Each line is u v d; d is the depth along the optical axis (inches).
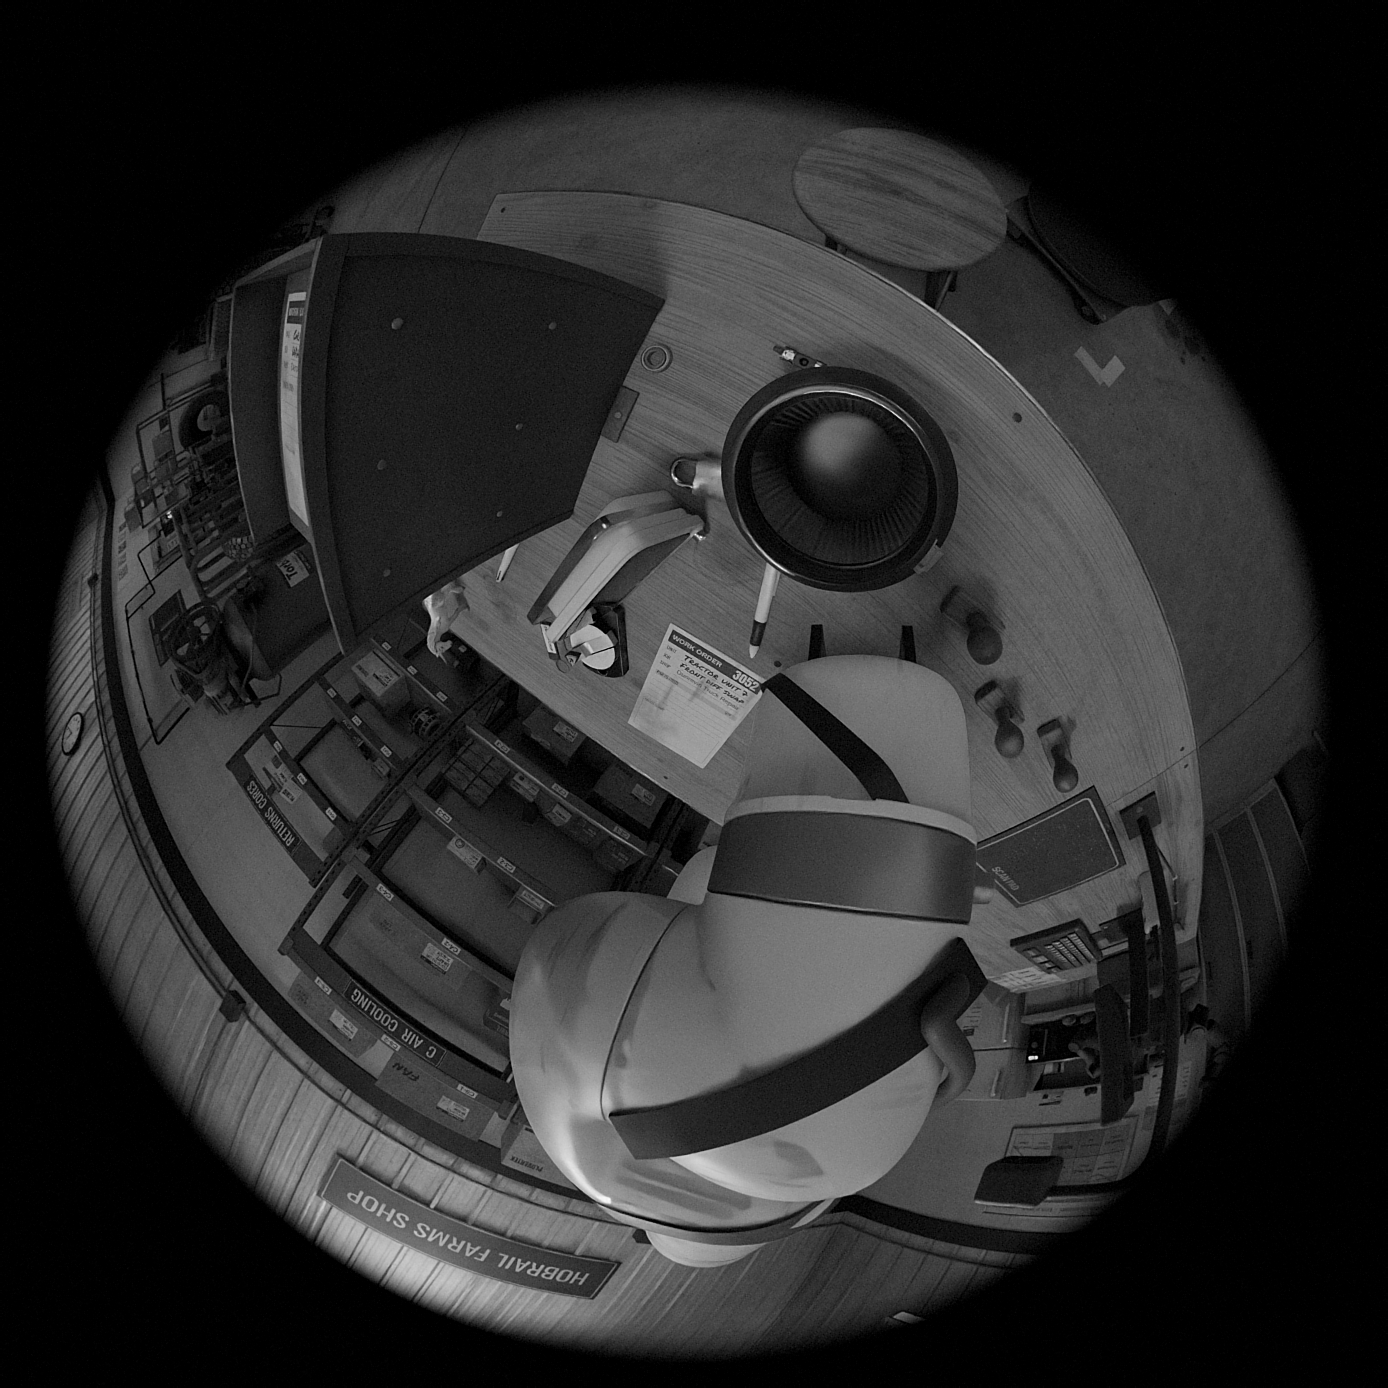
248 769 39.42
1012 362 18.72
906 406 5.40
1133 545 6.30
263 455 5.37
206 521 36.90
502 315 4.69
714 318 8.11
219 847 38.24
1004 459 7.64
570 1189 36.65
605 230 5.73
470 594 22.32
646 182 13.53
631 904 3.77
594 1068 2.30
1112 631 8.61
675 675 20.03
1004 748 11.44
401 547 7.93
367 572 7.26
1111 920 17.07
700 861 11.84
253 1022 24.42
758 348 8.54
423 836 69.98
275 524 7.82
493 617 22.93
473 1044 51.46
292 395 4.12
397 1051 32.94
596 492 14.62
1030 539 8.82
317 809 58.50
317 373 2.42
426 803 57.62
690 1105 1.98
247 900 38.38
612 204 4.69
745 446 6.76
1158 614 6.82
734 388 9.88
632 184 13.86
